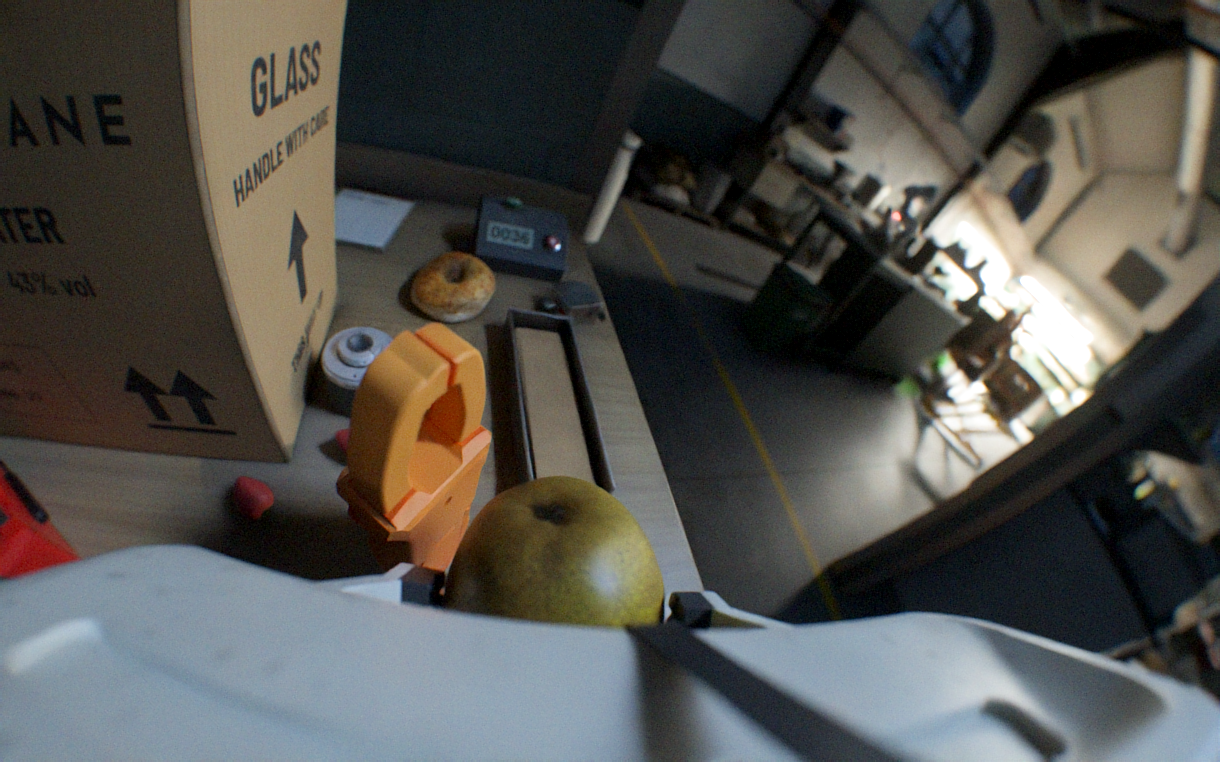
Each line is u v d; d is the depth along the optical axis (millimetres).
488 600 93
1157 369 499
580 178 594
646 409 1603
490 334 394
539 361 373
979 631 57
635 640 65
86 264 93
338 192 458
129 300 113
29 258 78
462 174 512
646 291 2270
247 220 135
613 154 571
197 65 72
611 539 105
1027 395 5256
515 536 100
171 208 97
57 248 82
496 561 96
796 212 4266
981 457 3009
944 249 1900
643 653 61
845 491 1804
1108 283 4689
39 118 51
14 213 64
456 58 414
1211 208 2535
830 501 1701
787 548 1406
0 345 91
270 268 171
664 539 317
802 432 1980
